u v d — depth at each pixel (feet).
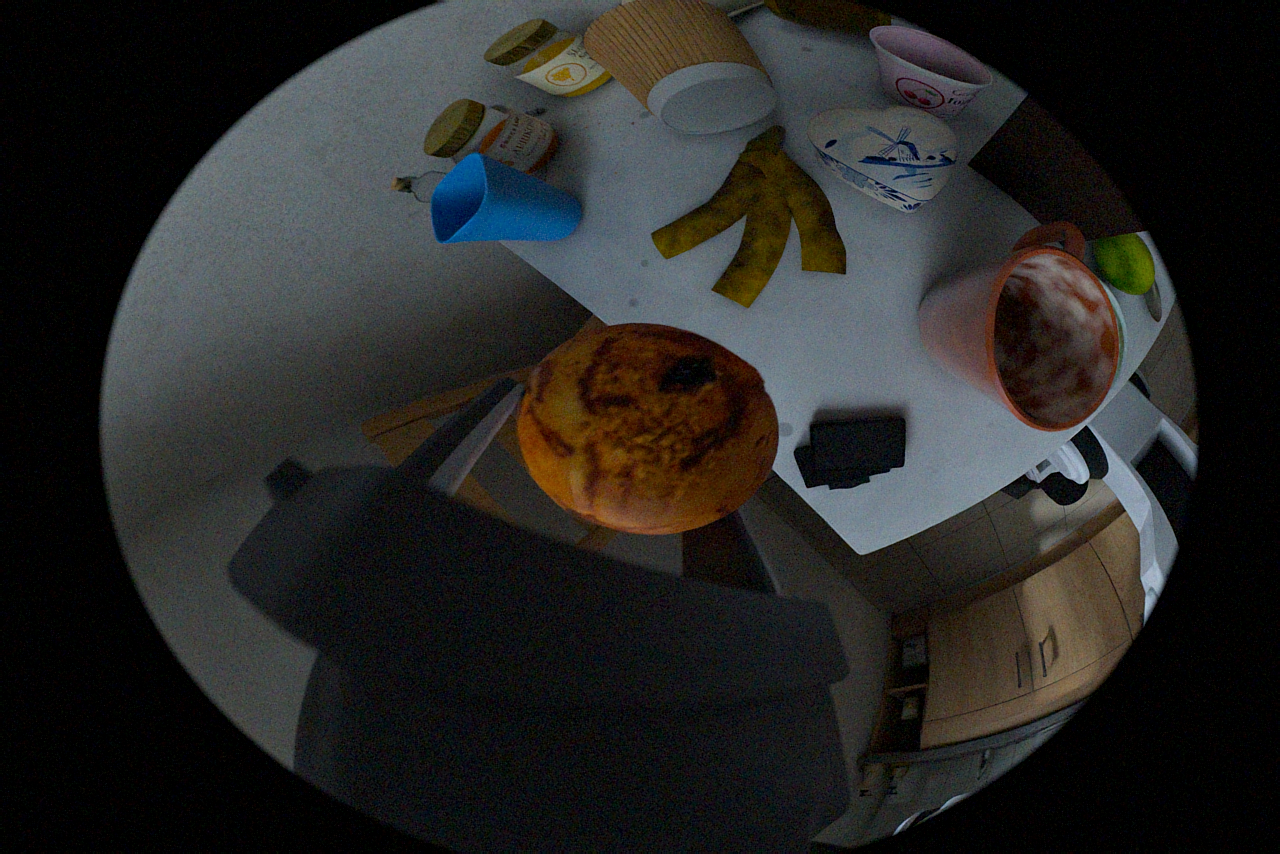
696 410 0.218
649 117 0.433
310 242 0.500
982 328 0.207
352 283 0.810
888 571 3.106
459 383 2.125
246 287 0.382
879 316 0.479
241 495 0.683
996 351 0.358
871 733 1.369
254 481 0.782
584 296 0.754
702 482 0.233
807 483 0.676
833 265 0.461
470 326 1.681
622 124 0.466
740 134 0.394
